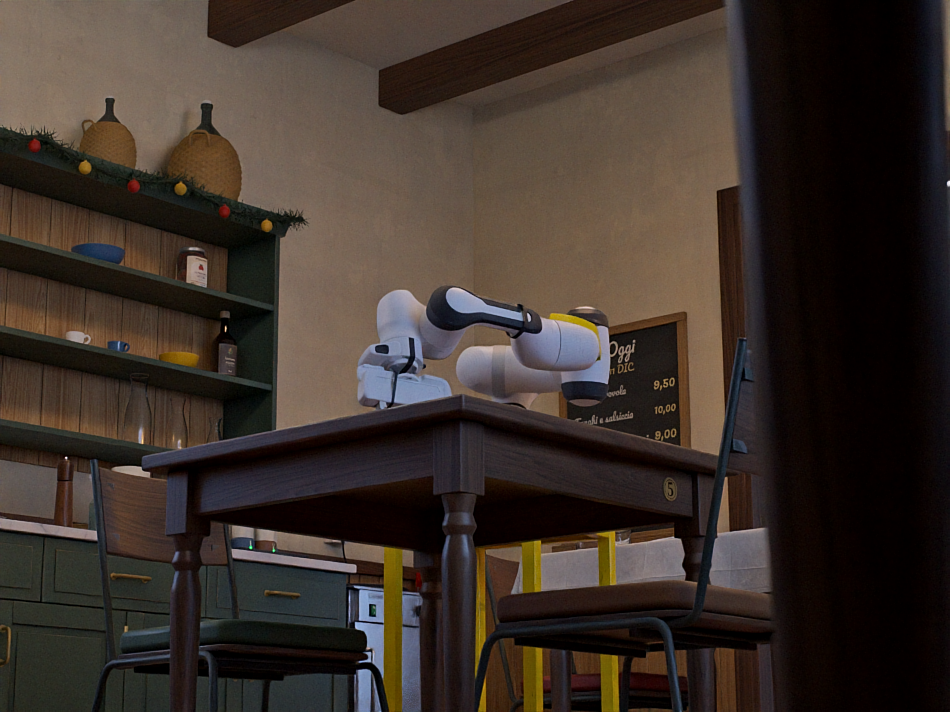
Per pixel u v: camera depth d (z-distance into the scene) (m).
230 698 5.865
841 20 0.379
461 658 2.906
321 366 7.126
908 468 0.360
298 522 3.630
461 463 2.964
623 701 3.384
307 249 7.171
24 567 5.356
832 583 0.358
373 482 3.104
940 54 0.389
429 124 7.848
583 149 7.621
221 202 6.368
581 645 3.197
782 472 0.369
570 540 4.409
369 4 7.031
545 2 7.021
